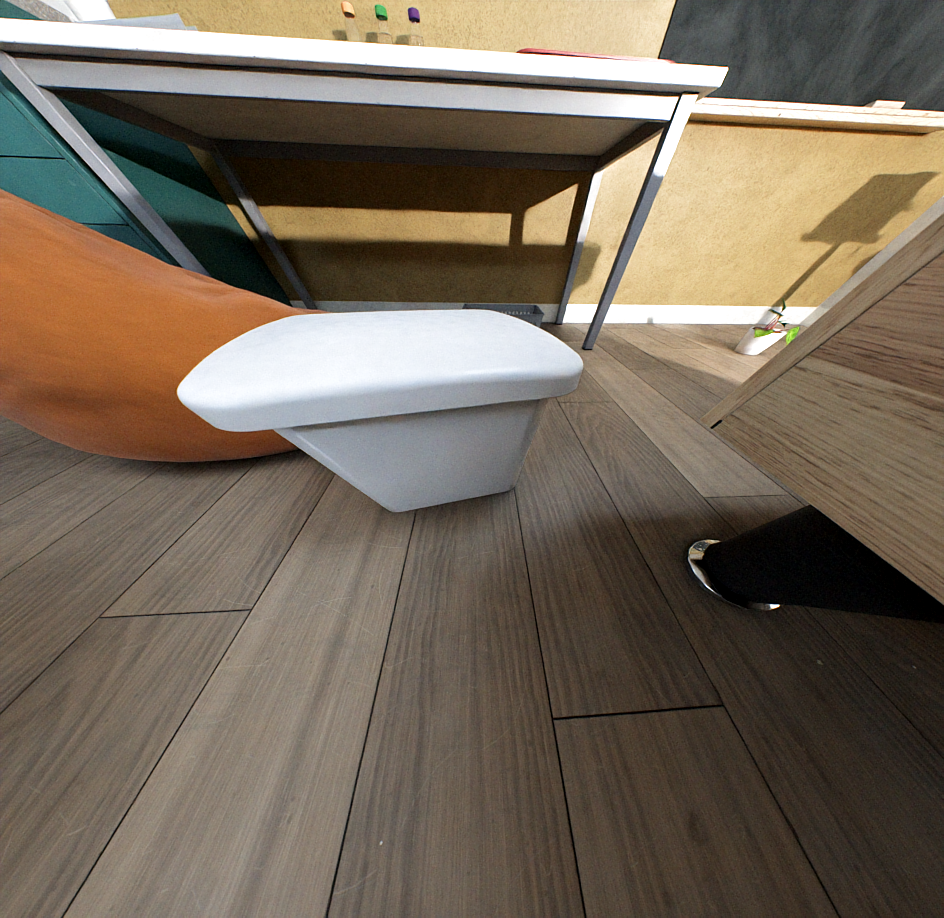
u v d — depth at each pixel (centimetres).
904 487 12.4
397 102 53.7
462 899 16.6
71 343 27.9
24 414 33.3
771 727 23.0
